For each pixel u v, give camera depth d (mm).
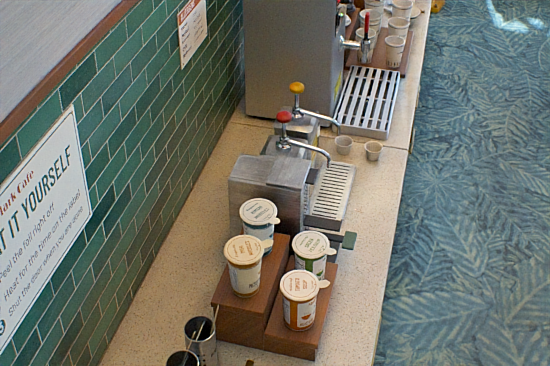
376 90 2554
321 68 2237
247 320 1591
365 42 2269
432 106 4286
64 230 1352
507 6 5512
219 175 2163
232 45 2324
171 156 1903
